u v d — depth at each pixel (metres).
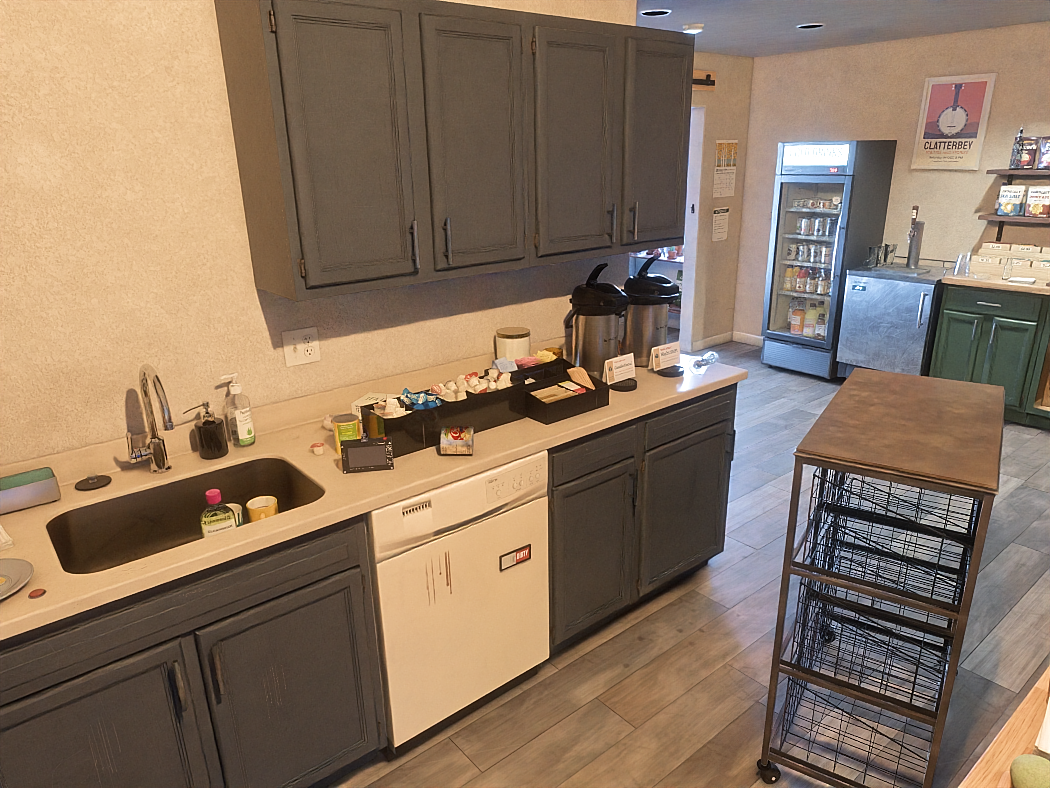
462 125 2.093
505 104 2.169
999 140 4.823
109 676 1.516
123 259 1.900
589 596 2.528
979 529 1.552
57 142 1.749
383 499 1.836
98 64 1.763
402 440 2.048
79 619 1.470
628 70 2.444
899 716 2.300
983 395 2.052
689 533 2.845
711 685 2.449
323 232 1.904
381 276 2.036
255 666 1.745
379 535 1.851
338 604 1.856
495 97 2.141
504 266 2.330
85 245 1.838
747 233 6.447
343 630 1.886
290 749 1.870
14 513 1.772
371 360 2.449
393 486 1.873
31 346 1.816
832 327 5.358
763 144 6.137
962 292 4.679
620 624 2.774
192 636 1.635
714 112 5.875
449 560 2.032
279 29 1.706
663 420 2.543
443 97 2.032
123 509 1.891
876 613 2.123
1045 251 4.624
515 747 2.211
